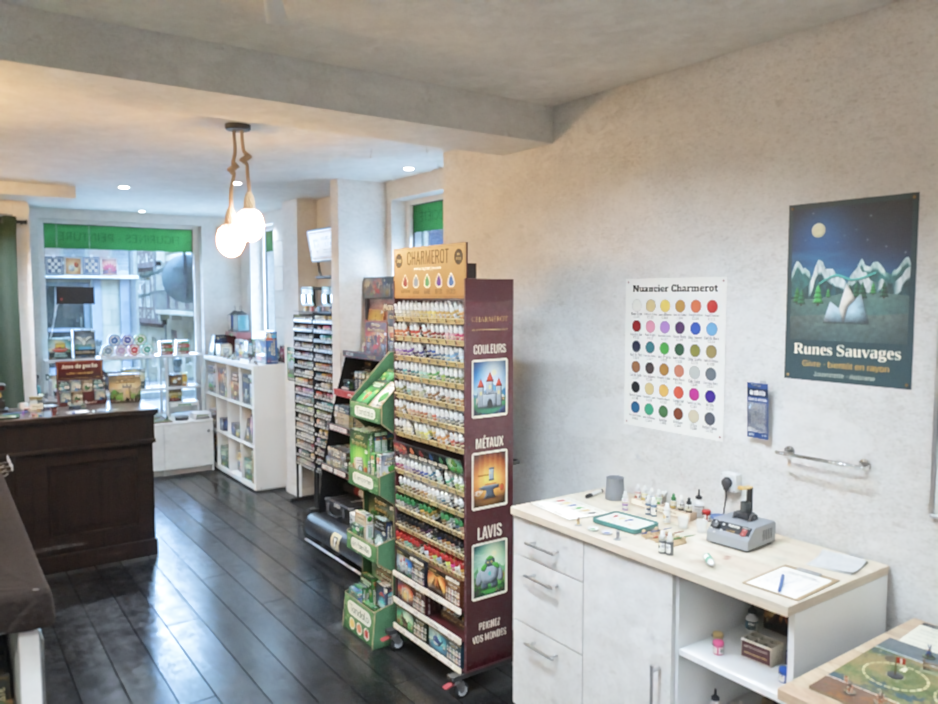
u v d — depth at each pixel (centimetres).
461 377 319.3
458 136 339.2
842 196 244.7
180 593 445.4
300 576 472.0
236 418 732.1
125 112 335.3
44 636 389.2
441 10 234.5
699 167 289.2
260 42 263.9
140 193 600.8
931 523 227.0
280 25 247.4
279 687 338.4
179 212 738.2
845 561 238.3
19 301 578.6
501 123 337.6
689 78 291.1
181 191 589.6
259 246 786.4
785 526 266.3
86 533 488.6
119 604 429.5
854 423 244.7
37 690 157.2
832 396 250.3
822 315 251.8
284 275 661.7
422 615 350.4
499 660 337.3
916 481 230.0
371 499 399.7
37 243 697.1
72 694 332.6
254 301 786.8
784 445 265.3
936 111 221.0
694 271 293.2
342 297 531.6
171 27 249.0
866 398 241.2
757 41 263.7
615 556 259.1
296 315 631.8
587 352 343.0
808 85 252.4
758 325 271.5
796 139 256.7
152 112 335.4
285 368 669.2
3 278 569.8
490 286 322.0
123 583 460.9
